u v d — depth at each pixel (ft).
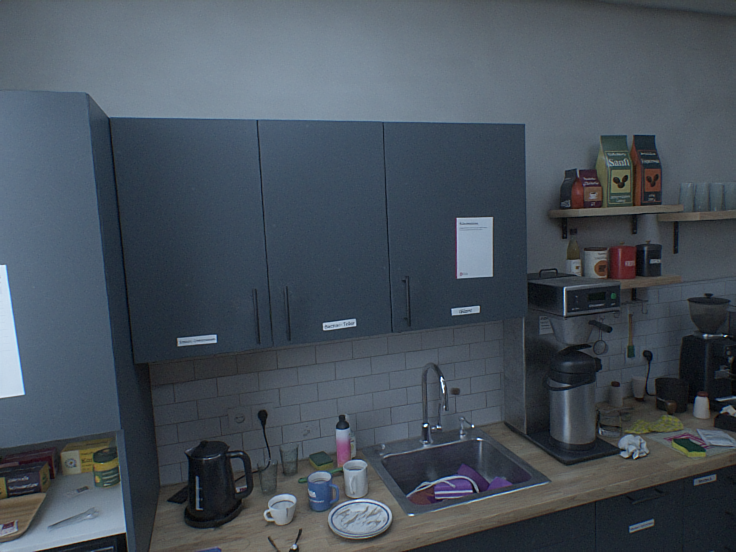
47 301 3.757
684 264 8.286
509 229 5.912
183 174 4.762
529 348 6.642
